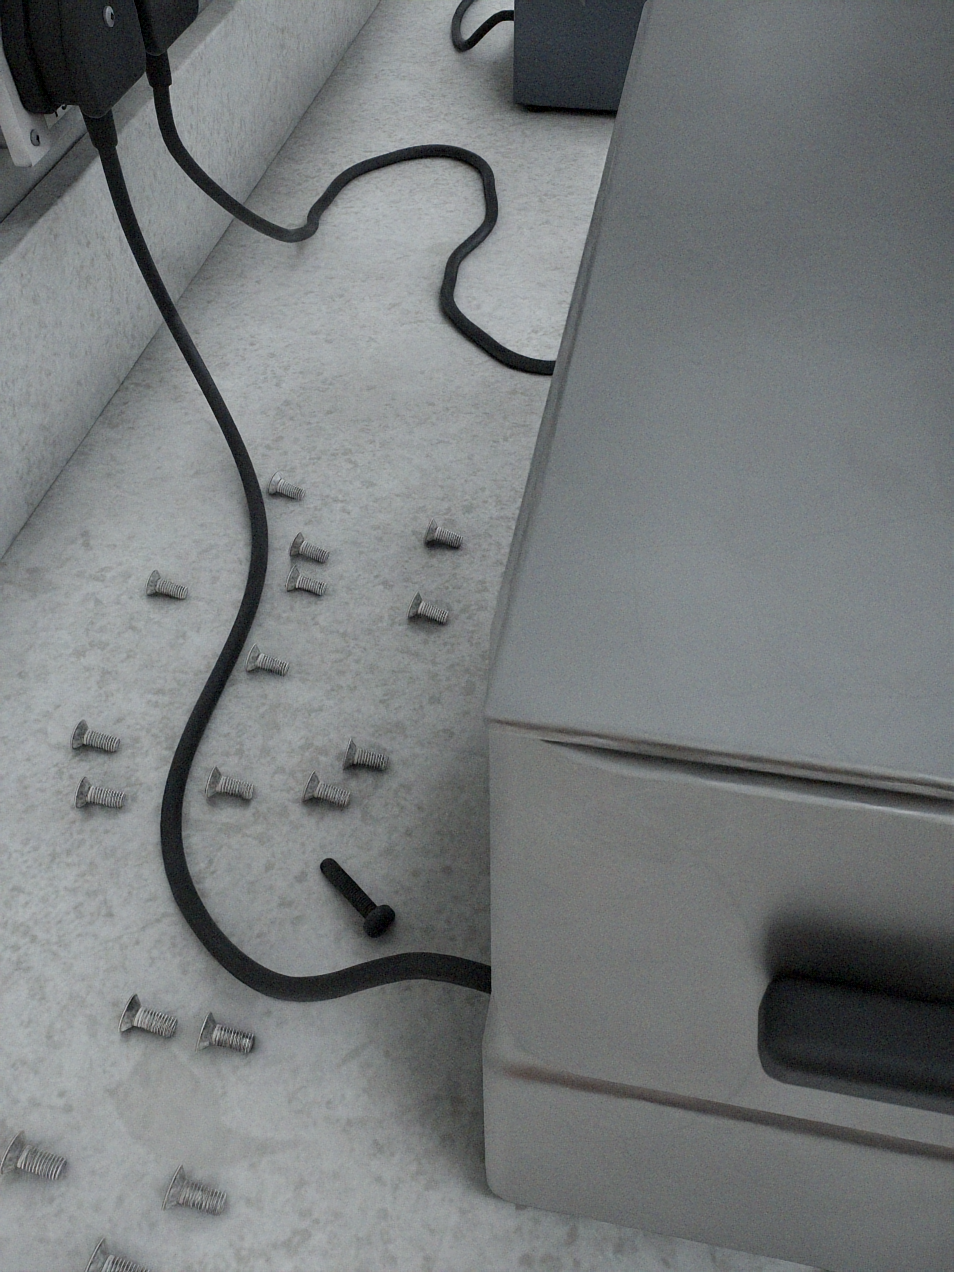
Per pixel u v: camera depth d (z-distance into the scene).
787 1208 0.243
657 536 0.149
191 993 0.343
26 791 0.394
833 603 0.141
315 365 0.568
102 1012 0.340
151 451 0.522
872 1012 0.153
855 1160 0.212
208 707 0.411
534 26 0.718
